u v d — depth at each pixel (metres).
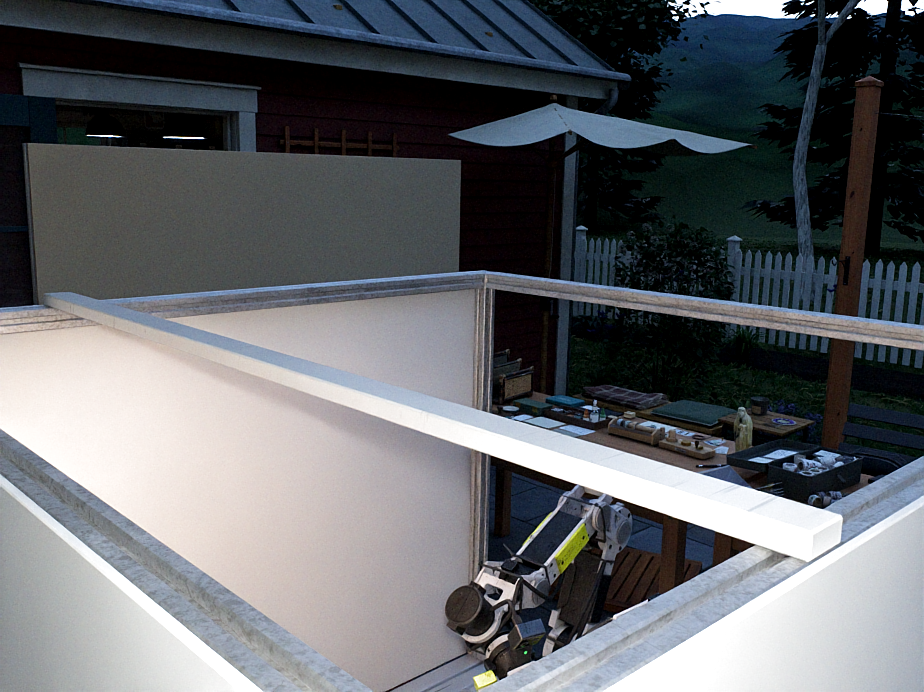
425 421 0.624
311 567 1.574
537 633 1.250
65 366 1.226
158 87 3.971
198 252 2.159
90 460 1.270
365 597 1.673
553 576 1.410
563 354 6.253
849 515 0.498
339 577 1.622
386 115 4.896
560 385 6.282
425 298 1.666
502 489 4.280
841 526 0.444
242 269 2.246
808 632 0.420
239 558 1.467
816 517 0.440
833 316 1.233
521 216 5.773
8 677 0.544
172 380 1.338
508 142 4.604
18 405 1.190
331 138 4.668
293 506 1.527
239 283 2.246
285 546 1.528
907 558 0.502
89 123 6.940
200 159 2.127
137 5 3.557
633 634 0.359
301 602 1.570
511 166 5.641
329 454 1.564
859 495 0.519
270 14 4.188
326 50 4.321
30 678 0.508
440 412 0.624
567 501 1.513
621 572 3.880
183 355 1.345
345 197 2.425
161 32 3.751
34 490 0.500
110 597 0.396
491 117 5.456
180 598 0.376
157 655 0.363
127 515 1.321
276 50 4.135
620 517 1.526
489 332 1.760
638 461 0.523
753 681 0.386
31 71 3.601
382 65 4.565
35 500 0.486
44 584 0.468
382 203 2.513
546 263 5.520
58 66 3.681
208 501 1.411
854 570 0.449
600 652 0.344
